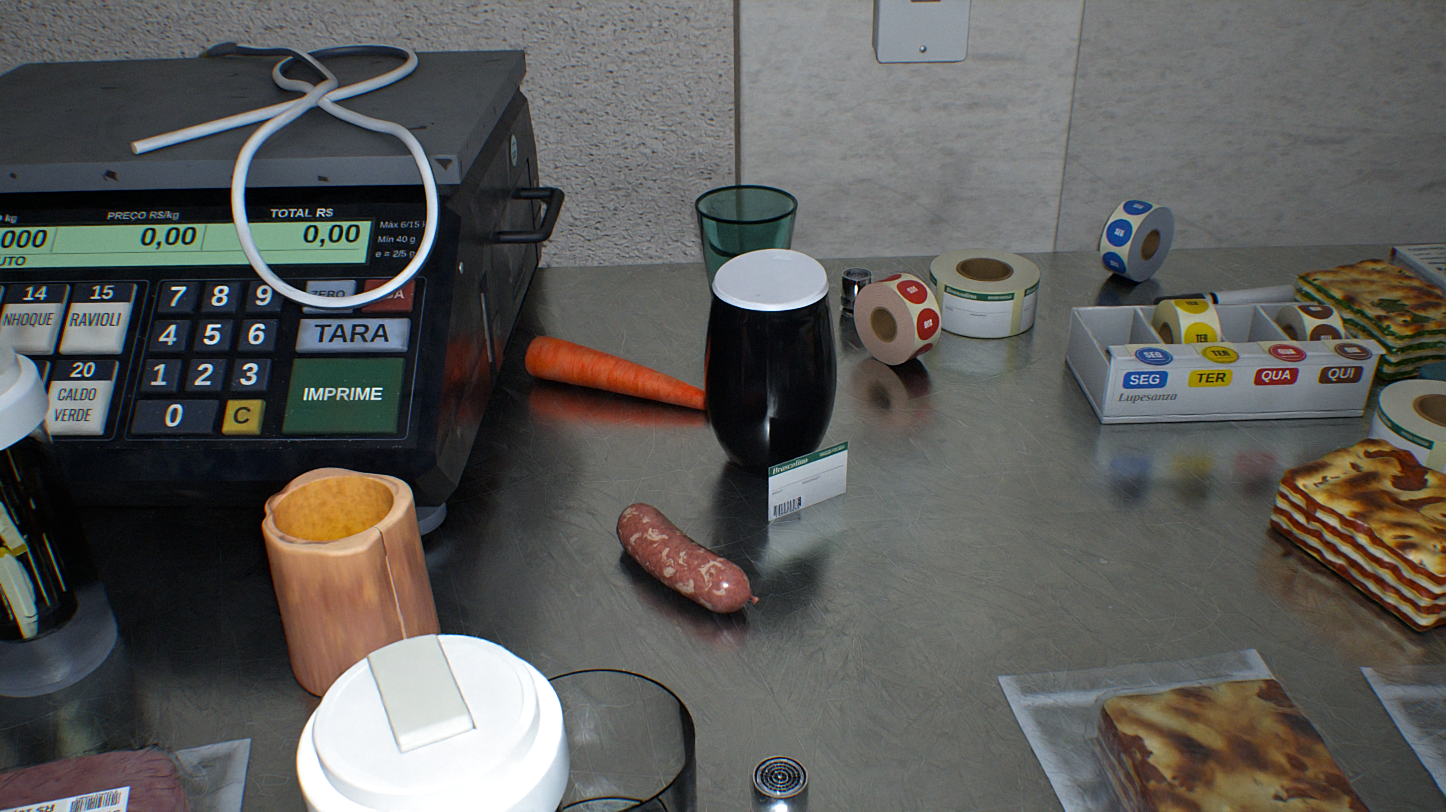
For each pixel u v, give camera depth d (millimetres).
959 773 586
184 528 772
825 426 798
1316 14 1140
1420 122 1199
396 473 682
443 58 947
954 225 1127
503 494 801
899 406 893
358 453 679
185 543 758
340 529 664
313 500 649
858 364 950
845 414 884
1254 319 929
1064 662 653
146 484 695
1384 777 576
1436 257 1100
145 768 554
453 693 379
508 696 380
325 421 682
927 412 885
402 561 626
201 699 637
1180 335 866
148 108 847
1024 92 1066
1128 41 1147
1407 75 1174
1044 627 678
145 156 753
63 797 538
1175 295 1010
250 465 683
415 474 683
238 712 628
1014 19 1034
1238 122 1192
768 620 688
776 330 744
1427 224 1256
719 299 757
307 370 695
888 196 1110
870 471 818
